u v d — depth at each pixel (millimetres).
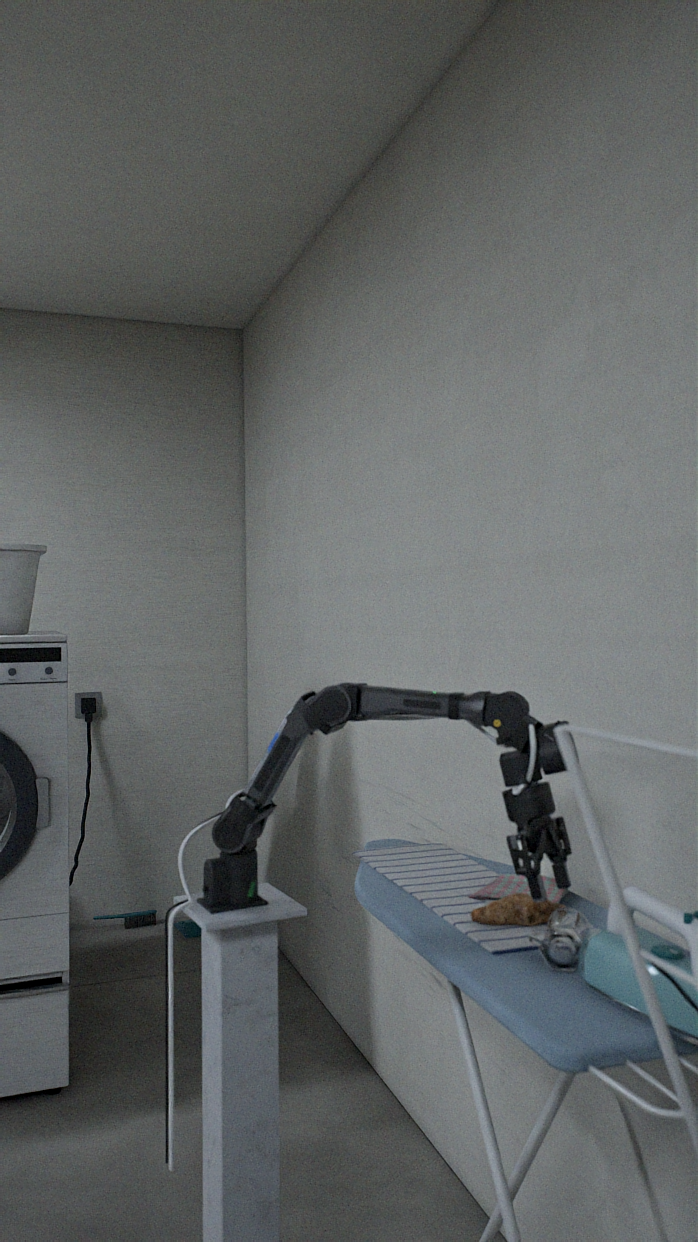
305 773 3769
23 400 4389
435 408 2569
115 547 4514
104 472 4499
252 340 4519
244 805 1629
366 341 3065
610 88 1816
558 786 2007
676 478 1640
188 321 4569
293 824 3941
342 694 1579
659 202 1680
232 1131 1623
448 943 1580
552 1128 2053
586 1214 1937
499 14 2221
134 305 4330
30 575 3013
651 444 1703
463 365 2407
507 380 2194
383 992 2987
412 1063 2774
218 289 4124
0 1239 2285
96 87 2559
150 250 3682
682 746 1633
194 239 3576
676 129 1638
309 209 3321
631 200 1755
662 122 1673
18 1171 2553
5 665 2857
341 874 3362
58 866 2910
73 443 4456
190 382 4624
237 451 4696
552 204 2008
